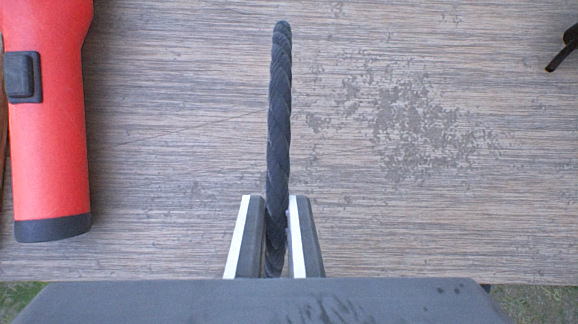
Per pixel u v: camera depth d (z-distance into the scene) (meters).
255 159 0.229
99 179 0.223
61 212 0.189
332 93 0.235
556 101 0.242
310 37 0.238
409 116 0.236
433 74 0.240
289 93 0.121
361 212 0.229
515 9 0.247
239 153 0.228
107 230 0.220
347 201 0.229
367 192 0.230
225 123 0.230
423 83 0.239
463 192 0.233
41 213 0.184
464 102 0.239
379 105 0.236
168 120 0.228
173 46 0.233
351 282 0.067
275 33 0.144
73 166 0.196
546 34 0.247
